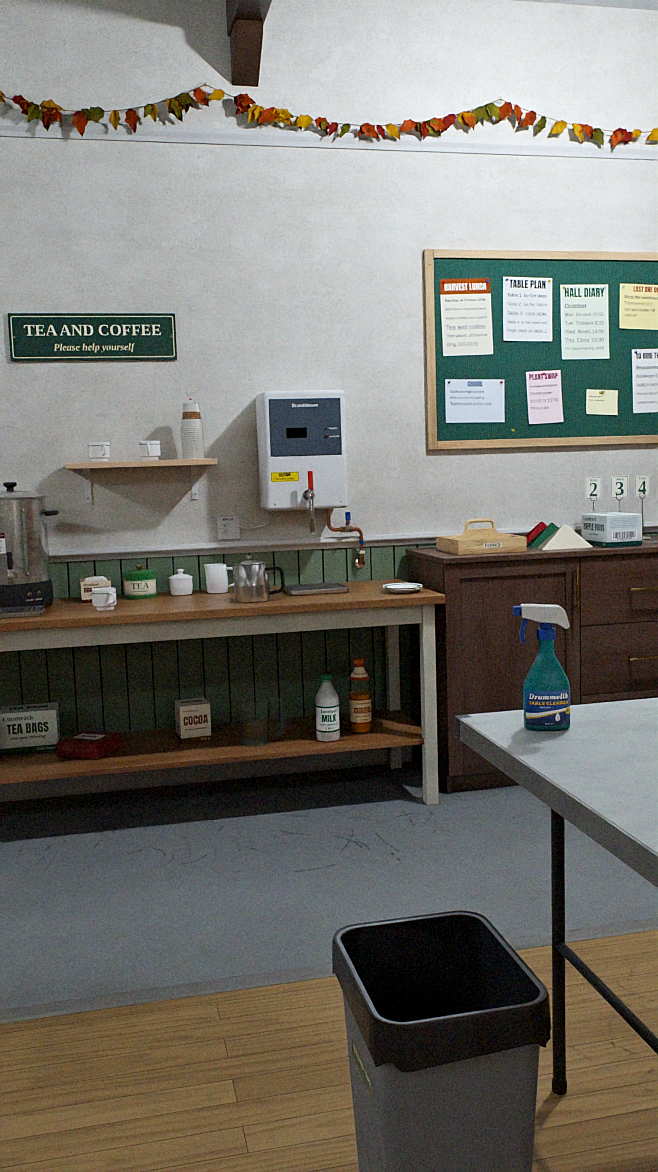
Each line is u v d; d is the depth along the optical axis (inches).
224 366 149.62
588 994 89.85
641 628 148.45
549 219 158.18
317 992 91.70
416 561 153.51
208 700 154.10
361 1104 61.36
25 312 142.80
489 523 161.30
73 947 101.97
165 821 137.78
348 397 154.18
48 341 143.41
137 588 142.85
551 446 162.23
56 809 144.18
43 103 138.73
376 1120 57.34
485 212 155.82
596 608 146.52
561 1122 72.65
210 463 143.25
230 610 130.62
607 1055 80.60
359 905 109.53
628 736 67.69
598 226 160.07
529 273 157.82
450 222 154.79
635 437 164.24
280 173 148.47
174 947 101.26
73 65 140.78
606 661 147.77
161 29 142.80
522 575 143.81
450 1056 53.98
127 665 150.90
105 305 145.05
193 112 144.91
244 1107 75.54
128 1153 70.85
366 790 148.11
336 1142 71.29
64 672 148.96
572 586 145.33
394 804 141.63
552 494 163.13
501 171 155.70
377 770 157.62
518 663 145.09
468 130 153.90
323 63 148.16
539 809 137.70
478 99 153.74
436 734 139.93
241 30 139.21
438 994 66.52
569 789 57.26
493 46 153.39
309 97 148.23
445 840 127.53
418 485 158.06
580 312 160.27
